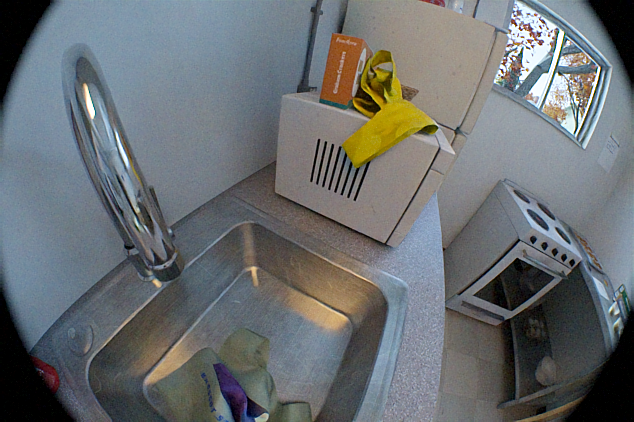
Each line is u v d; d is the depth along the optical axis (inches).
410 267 16.62
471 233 51.58
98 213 8.70
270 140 24.41
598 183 27.40
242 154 20.63
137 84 8.37
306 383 12.94
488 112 40.30
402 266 16.58
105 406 3.77
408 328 12.04
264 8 13.55
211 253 14.83
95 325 6.95
